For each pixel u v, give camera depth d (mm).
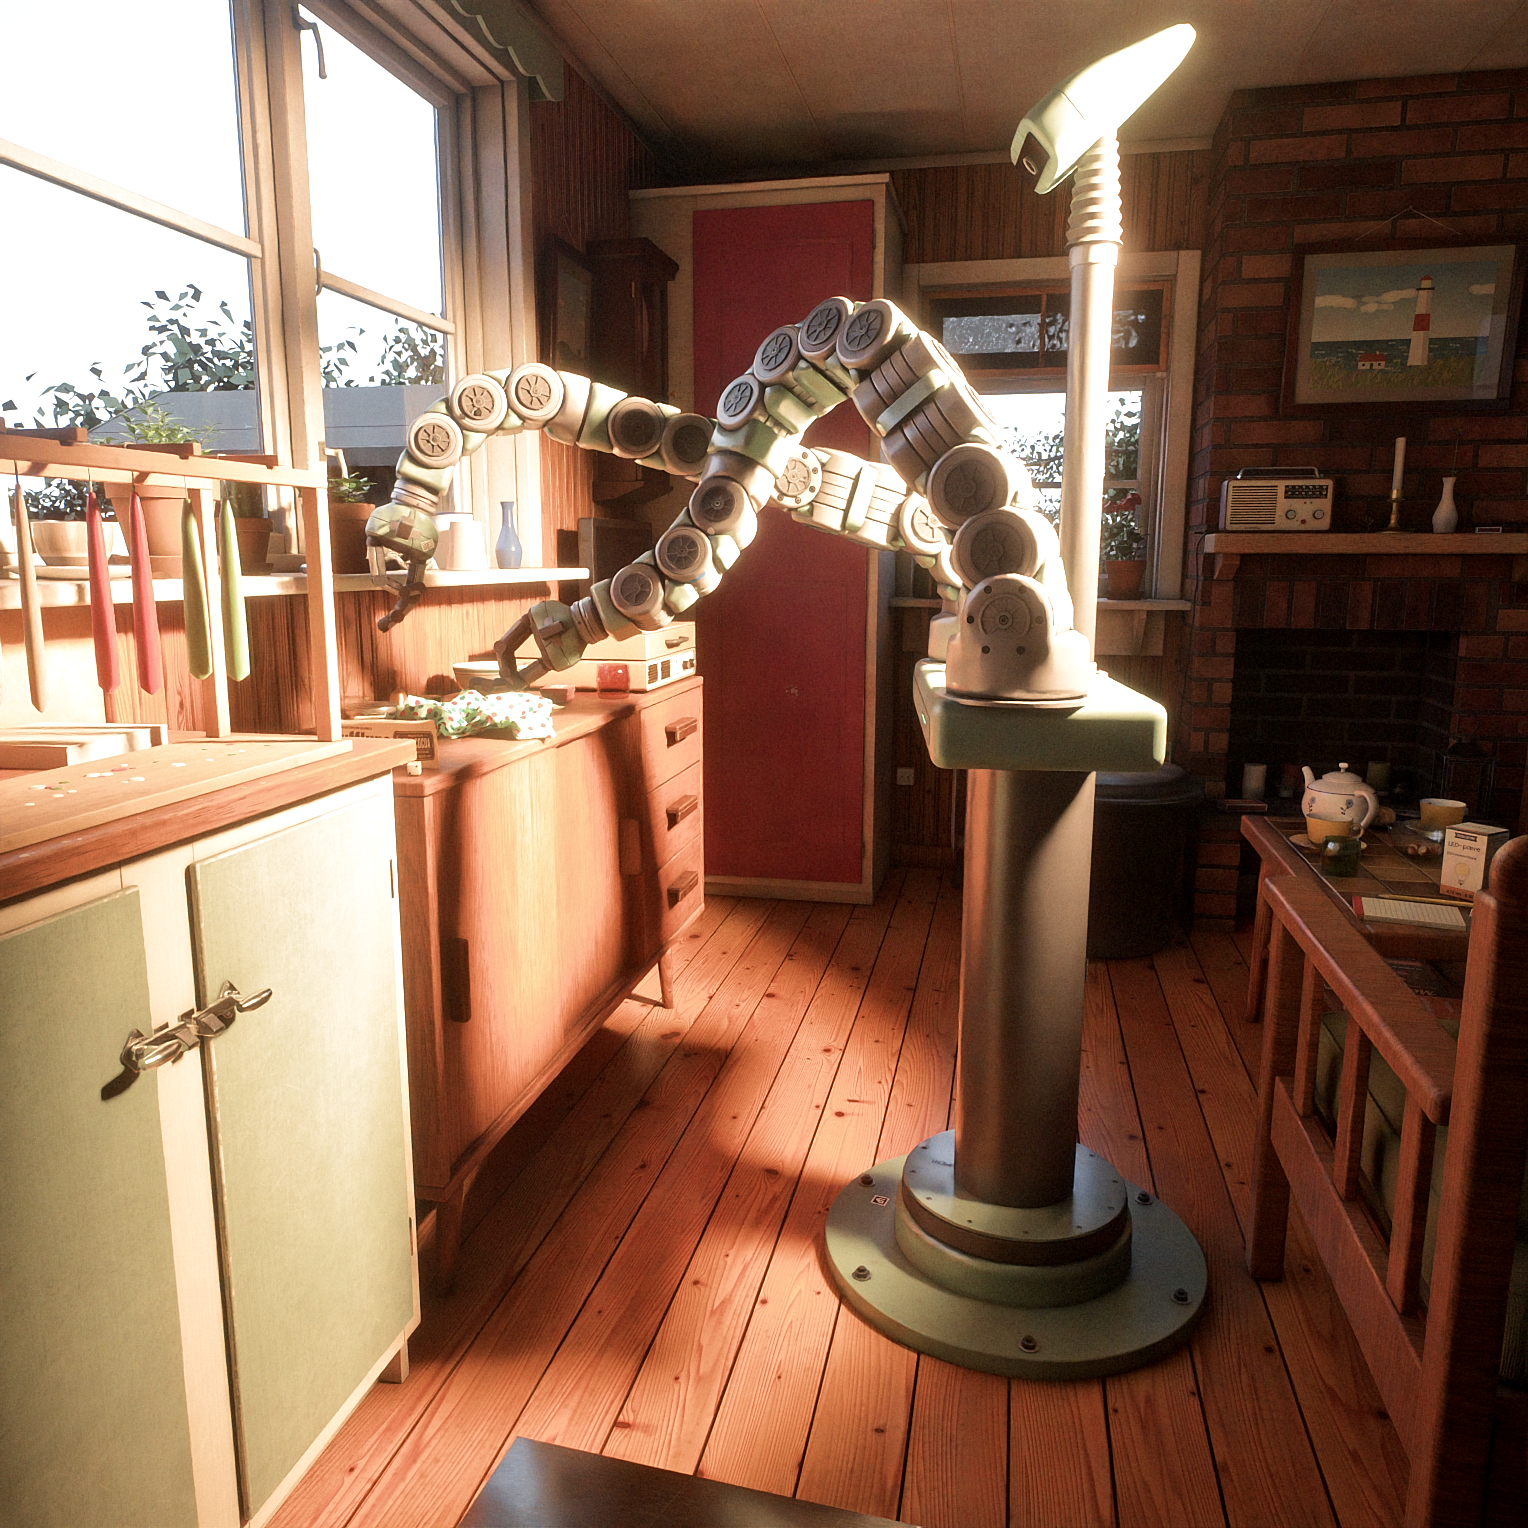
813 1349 1510
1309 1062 1461
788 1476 1301
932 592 3581
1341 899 1935
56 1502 874
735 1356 1503
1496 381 2971
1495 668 3093
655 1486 719
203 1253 1040
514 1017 1699
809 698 3332
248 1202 1085
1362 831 2187
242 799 1022
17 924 831
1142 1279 1612
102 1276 910
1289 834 2376
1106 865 2902
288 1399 1159
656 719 2286
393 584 1565
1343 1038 1518
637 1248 1728
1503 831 1907
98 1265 906
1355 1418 1390
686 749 2506
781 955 2995
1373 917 1811
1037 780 1512
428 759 1464
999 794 1535
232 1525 1096
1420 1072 1007
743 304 3187
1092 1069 2334
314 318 1944
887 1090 2241
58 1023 858
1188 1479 1298
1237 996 2723
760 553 3292
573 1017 1990
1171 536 3514
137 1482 957
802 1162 1974
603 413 1588
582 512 2961
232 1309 1070
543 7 2557
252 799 1035
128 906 922
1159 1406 1409
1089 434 1489
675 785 2434
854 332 1397
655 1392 1431
